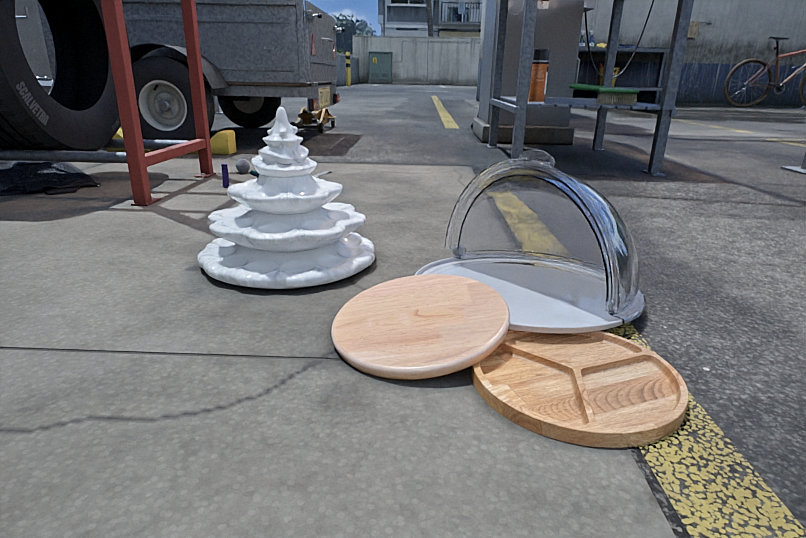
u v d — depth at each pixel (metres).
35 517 0.435
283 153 0.929
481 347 0.645
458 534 0.428
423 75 22.369
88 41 1.829
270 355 0.692
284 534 0.424
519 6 2.767
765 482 0.493
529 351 0.680
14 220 1.277
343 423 0.561
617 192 1.744
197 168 2.011
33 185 1.554
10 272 0.953
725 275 1.021
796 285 0.978
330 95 3.078
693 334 0.780
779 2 7.668
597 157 2.537
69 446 0.518
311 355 0.695
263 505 0.452
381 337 0.693
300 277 0.882
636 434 0.530
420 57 22.123
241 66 2.414
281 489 0.470
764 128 4.355
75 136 1.548
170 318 0.790
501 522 0.440
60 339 0.721
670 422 0.546
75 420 0.556
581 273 1.002
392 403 0.597
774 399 0.624
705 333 0.784
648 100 8.199
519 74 2.001
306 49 2.411
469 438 0.542
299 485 0.475
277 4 2.310
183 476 0.483
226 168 1.666
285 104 6.270
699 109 7.135
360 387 0.626
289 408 0.584
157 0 2.320
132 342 0.718
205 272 0.973
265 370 0.657
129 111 1.357
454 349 0.649
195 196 1.561
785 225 1.391
